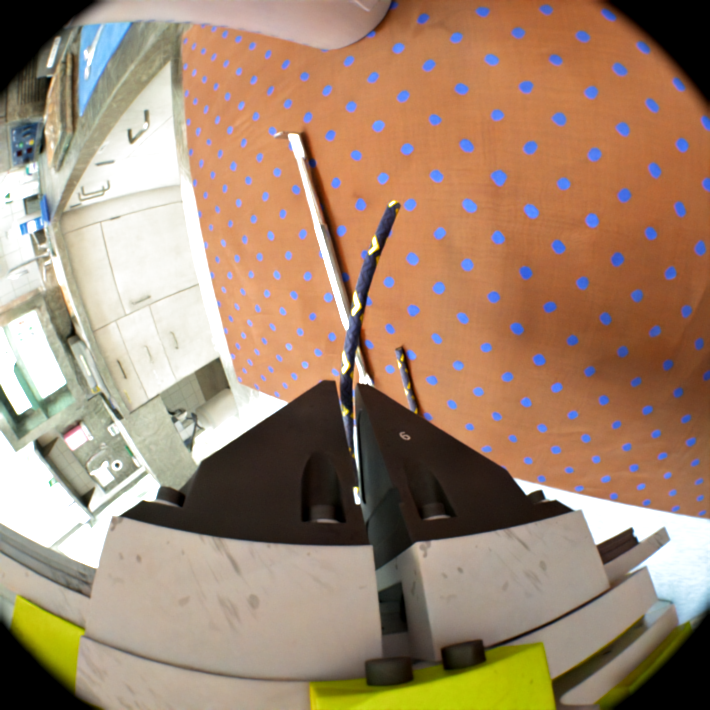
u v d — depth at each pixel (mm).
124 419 1347
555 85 64
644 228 71
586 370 109
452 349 144
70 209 831
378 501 64
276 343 218
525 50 62
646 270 77
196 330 1608
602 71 50
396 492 57
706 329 67
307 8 58
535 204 93
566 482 137
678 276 69
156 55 161
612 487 120
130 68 165
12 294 969
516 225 102
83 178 540
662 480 99
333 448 66
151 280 1298
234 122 145
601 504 129
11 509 969
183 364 1574
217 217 191
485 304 125
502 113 82
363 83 101
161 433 1570
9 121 275
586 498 134
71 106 274
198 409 2076
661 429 93
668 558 105
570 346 110
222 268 214
